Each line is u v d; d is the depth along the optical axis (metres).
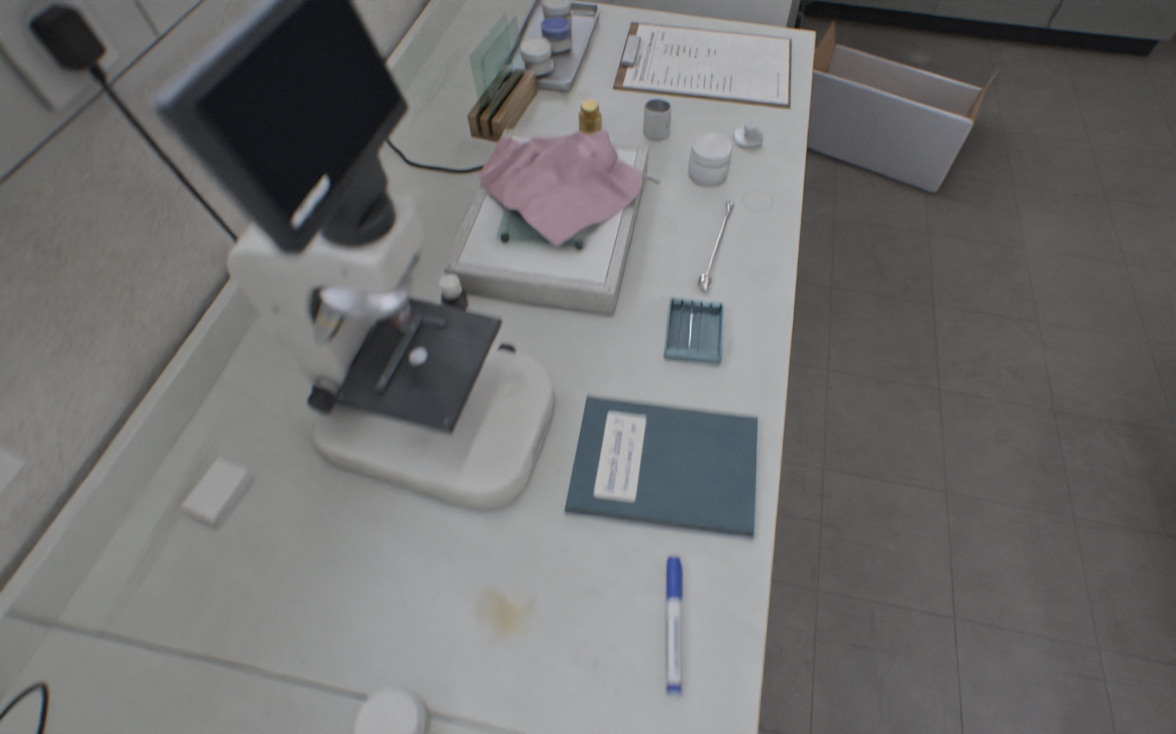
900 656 1.485
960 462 1.758
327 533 0.702
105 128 0.643
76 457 0.677
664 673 0.632
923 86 2.558
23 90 0.525
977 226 2.260
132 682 0.618
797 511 1.674
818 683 1.451
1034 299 2.081
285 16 0.378
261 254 0.505
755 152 1.064
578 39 1.232
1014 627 1.524
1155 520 1.678
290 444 0.759
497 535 0.705
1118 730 1.412
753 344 0.851
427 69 1.176
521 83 1.087
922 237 2.224
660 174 1.030
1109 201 2.343
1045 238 2.234
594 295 0.836
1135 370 1.936
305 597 0.664
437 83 1.153
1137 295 2.099
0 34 0.495
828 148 2.426
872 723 1.409
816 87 2.271
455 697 0.617
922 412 1.842
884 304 2.058
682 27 1.262
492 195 0.913
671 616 0.648
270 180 0.379
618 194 0.908
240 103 0.357
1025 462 1.762
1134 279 2.137
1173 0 2.614
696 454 0.747
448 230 0.954
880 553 1.617
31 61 0.519
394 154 1.046
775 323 0.871
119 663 0.627
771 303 0.890
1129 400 1.878
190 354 0.755
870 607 1.544
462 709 0.611
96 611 0.653
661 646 0.646
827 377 1.902
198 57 0.346
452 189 1.002
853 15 2.960
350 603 0.662
